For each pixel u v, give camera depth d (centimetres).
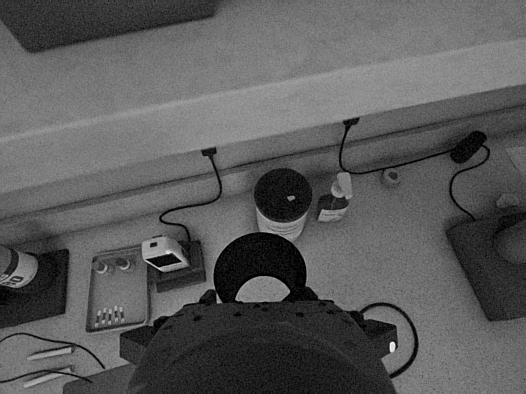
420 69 6.8
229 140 7.4
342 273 61.5
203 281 60.4
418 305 57.9
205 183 63.1
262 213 52.1
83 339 56.5
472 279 58.3
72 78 6.4
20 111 6.0
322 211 61.9
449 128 68.1
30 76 6.5
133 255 64.2
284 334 7.6
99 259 63.8
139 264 63.2
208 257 64.0
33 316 57.3
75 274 62.8
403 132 66.9
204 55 6.6
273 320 12.1
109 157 6.9
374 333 15.1
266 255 28.5
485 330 55.3
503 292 52.5
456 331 55.4
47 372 53.8
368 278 60.9
